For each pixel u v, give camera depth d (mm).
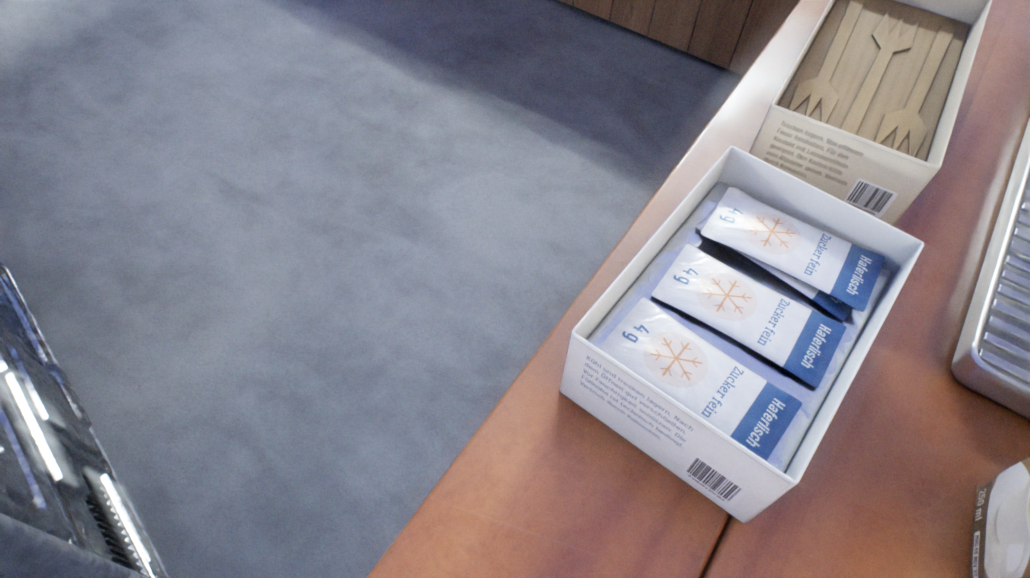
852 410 327
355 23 1773
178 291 1262
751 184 355
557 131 1552
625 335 303
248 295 1262
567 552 284
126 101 1567
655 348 298
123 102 1565
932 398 332
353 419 1123
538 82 1654
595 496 298
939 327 357
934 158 370
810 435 274
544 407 323
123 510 959
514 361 1197
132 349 1187
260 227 1359
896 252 325
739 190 358
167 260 1303
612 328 308
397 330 1227
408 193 1425
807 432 285
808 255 325
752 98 462
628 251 380
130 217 1363
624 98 1628
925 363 343
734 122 447
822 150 379
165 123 1528
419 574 277
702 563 284
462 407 1142
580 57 1718
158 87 1600
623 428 307
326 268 1304
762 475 254
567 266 1325
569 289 1292
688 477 297
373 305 1257
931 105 412
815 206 338
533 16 1817
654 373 291
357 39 1733
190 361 1177
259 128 1528
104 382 1149
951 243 391
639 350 297
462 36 1754
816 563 285
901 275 311
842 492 303
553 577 278
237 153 1479
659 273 327
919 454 314
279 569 983
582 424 318
